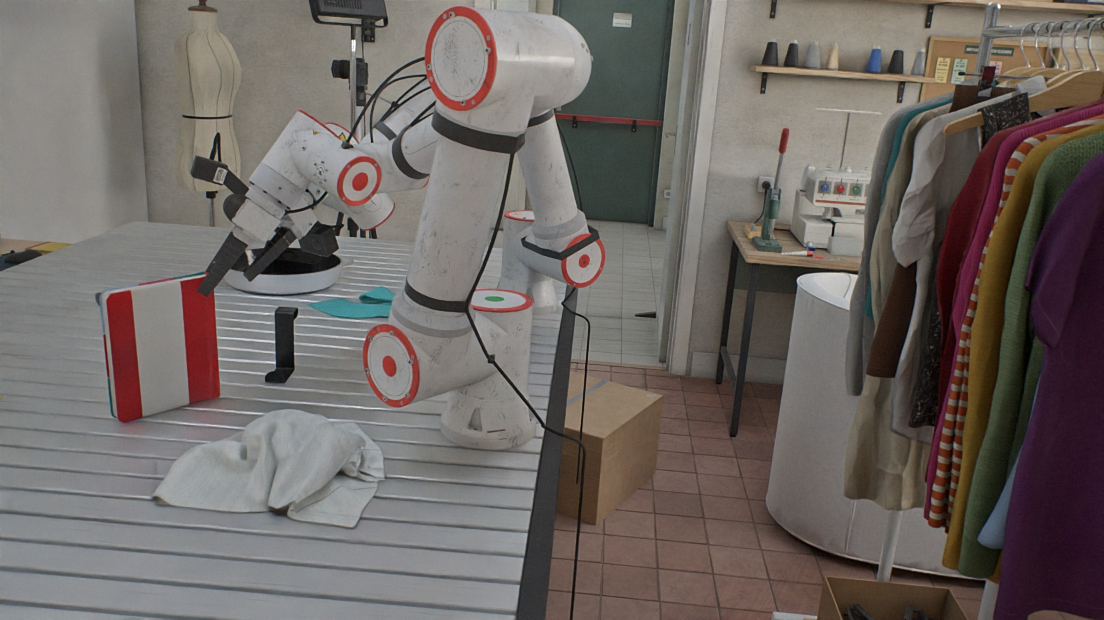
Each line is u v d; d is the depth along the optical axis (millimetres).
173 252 2343
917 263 1555
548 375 1652
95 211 3751
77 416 1366
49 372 1516
